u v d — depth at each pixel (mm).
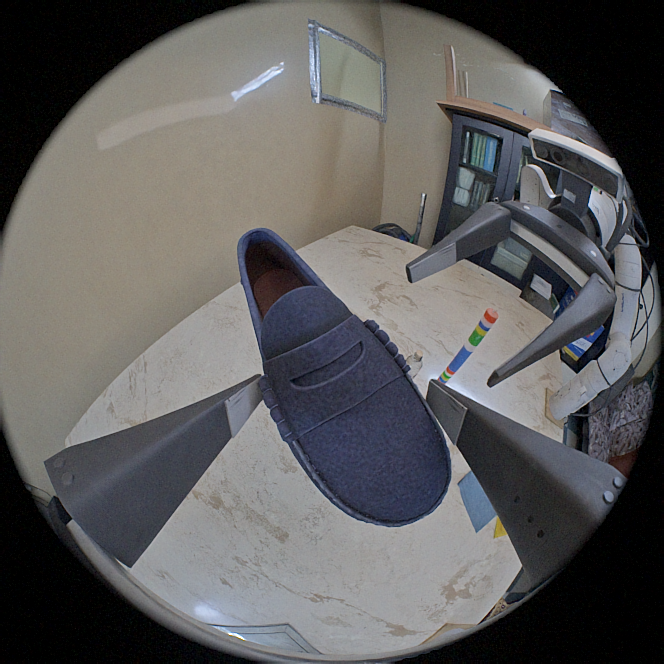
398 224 1570
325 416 85
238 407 85
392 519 64
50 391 219
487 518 190
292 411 89
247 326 579
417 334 537
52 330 227
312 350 85
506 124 289
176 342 544
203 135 390
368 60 421
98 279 367
